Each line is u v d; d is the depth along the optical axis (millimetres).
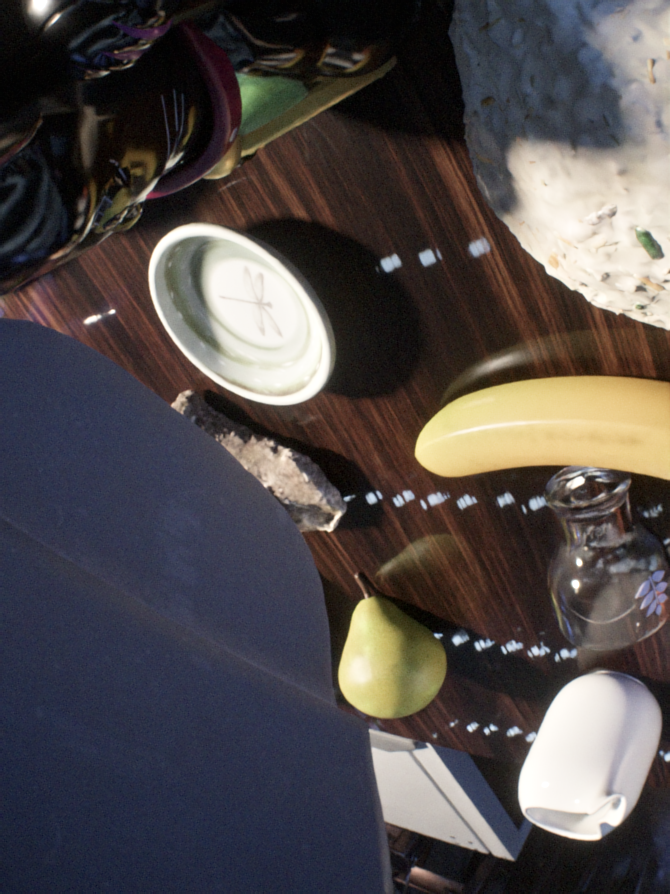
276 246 319
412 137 249
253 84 171
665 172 108
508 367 302
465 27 130
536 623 422
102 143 135
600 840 3309
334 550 477
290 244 315
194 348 365
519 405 282
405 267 293
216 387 417
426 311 303
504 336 291
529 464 293
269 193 300
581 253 136
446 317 300
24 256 143
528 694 489
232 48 155
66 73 110
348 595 512
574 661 431
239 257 322
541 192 131
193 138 171
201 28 149
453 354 312
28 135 121
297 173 286
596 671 426
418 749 843
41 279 432
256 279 327
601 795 345
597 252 133
